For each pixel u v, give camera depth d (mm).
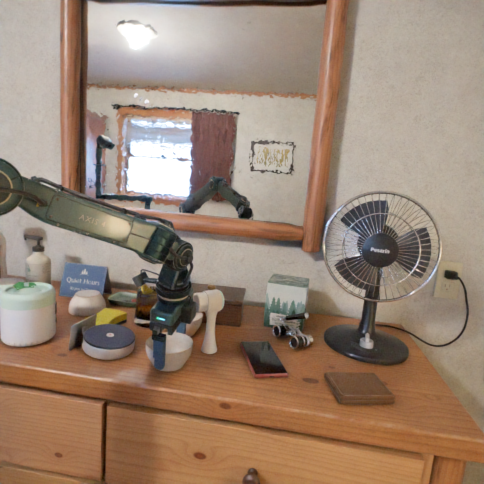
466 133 1032
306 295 983
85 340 769
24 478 784
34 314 788
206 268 1206
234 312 993
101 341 775
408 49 1023
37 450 768
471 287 1092
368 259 836
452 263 1084
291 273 1166
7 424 770
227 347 872
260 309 1149
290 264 1163
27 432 765
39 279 1119
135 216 597
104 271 1130
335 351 897
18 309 773
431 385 773
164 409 731
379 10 1019
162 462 727
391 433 632
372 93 1053
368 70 1046
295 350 885
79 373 713
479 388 1132
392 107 1051
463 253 1081
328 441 677
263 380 740
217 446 703
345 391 692
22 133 1232
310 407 663
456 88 1019
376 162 1079
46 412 750
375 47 1034
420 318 1127
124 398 700
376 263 832
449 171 1053
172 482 730
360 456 663
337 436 647
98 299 1013
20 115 1223
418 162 1062
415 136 1053
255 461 696
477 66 1004
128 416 723
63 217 513
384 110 1055
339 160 1094
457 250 1082
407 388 754
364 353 849
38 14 1163
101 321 895
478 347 1115
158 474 733
